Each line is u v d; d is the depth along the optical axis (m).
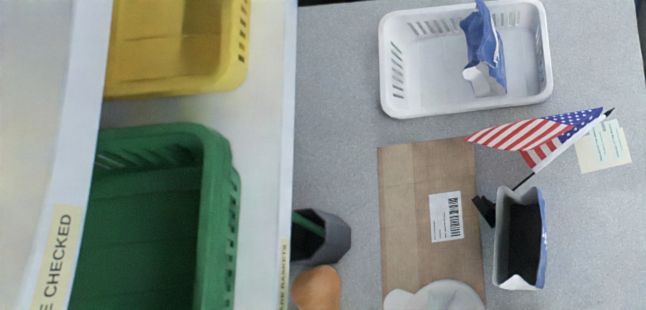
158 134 0.551
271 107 0.647
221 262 0.538
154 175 0.615
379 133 1.031
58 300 0.362
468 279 0.958
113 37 0.665
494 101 0.962
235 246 0.599
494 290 0.956
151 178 0.614
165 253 0.594
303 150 1.027
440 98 1.043
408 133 1.030
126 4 0.681
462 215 0.985
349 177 1.012
